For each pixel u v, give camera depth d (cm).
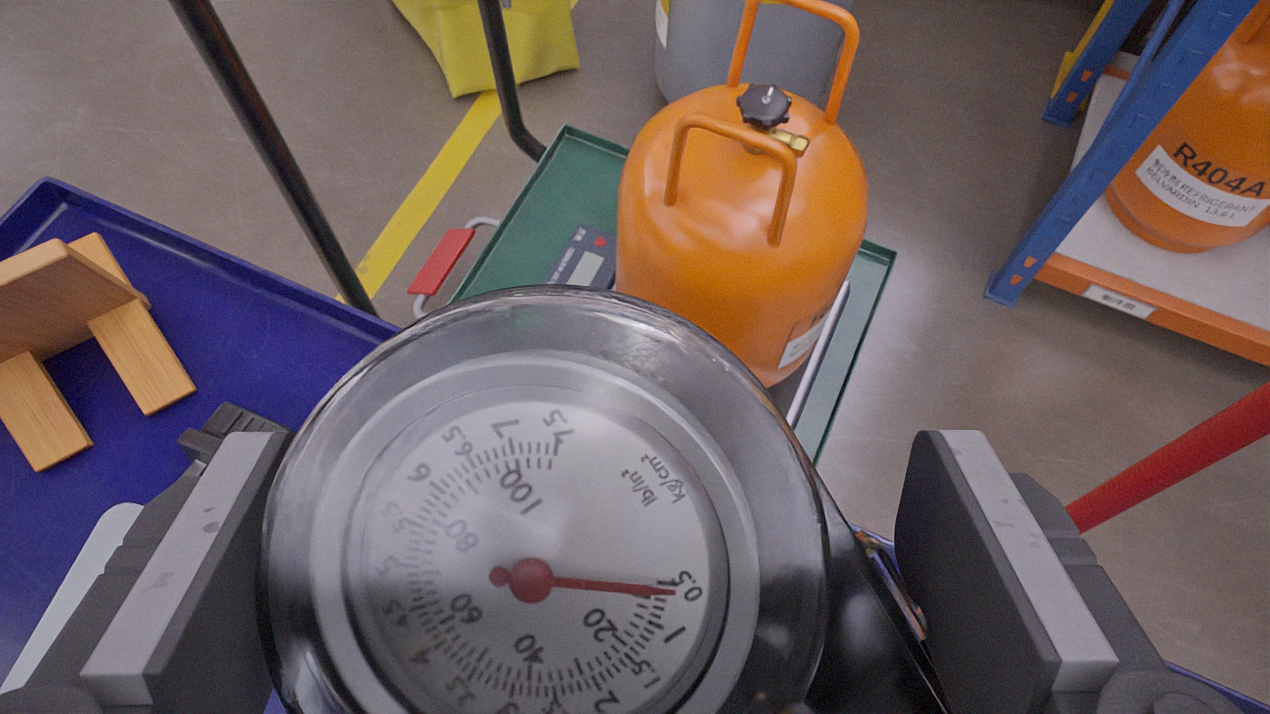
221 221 143.6
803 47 133.4
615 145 126.7
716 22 129.9
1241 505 129.9
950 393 135.8
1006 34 170.5
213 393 44.3
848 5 133.3
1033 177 155.3
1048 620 8.3
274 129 78.3
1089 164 114.9
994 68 166.4
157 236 47.2
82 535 40.9
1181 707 7.2
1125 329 142.3
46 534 40.8
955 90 163.5
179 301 46.5
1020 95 163.7
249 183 147.1
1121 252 134.2
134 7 163.2
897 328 140.5
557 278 113.6
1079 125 161.0
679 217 79.6
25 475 42.0
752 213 78.4
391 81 158.3
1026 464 131.2
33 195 46.9
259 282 46.5
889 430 132.6
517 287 10.4
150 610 8.2
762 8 125.4
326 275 140.0
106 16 161.9
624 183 85.1
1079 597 8.5
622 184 85.8
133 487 42.0
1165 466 26.6
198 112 153.2
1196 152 118.3
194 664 8.2
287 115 153.8
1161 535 127.3
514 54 151.6
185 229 142.6
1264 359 130.8
